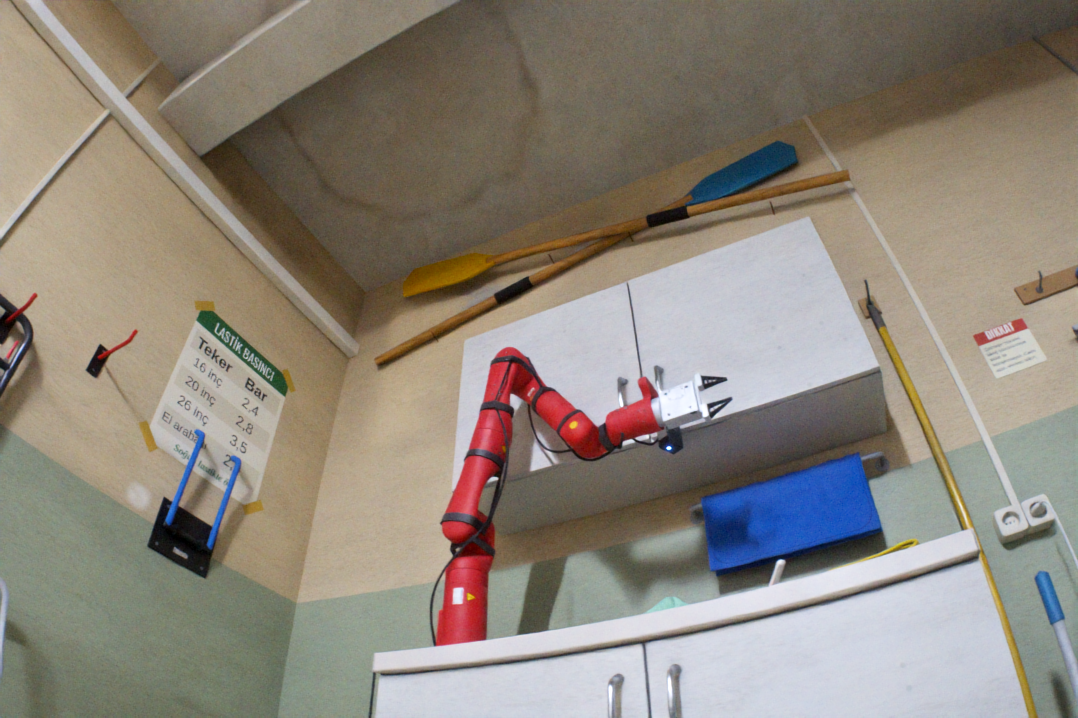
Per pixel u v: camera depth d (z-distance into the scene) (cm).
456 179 262.3
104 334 167.6
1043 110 182.6
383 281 302.5
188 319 200.4
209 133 218.5
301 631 193.8
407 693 111.0
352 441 242.2
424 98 235.5
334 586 200.1
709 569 149.5
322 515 224.0
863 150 212.8
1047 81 189.1
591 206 265.8
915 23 207.3
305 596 202.8
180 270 202.9
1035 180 168.8
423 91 233.4
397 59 223.7
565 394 168.5
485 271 271.3
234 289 225.2
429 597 181.3
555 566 169.8
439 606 177.8
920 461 139.8
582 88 233.2
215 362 206.1
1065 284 143.8
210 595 172.2
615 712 92.9
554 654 104.2
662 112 240.0
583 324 181.8
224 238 227.7
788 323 149.2
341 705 169.4
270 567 198.0
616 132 246.7
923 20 206.1
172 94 212.5
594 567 164.3
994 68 205.9
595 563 165.0
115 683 133.5
